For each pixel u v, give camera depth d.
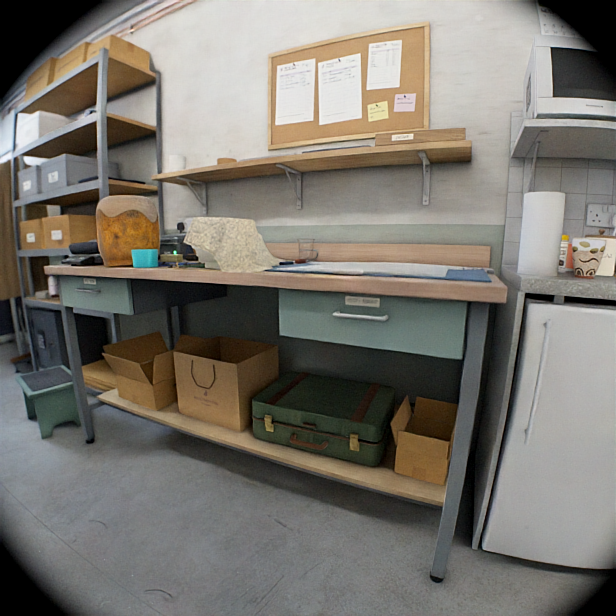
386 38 1.350
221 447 1.645
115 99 2.077
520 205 1.291
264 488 1.365
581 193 1.189
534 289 0.814
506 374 0.923
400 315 0.819
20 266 2.260
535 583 0.894
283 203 1.725
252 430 1.403
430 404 1.326
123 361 1.500
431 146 1.184
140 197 1.203
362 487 1.129
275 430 1.289
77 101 2.054
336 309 0.885
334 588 0.929
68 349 1.500
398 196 1.489
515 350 0.893
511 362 0.903
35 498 1.188
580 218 1.209
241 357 1.695
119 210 1.143
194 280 1.028
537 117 0.919
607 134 0.873
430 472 1.084
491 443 1.042
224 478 1.418
